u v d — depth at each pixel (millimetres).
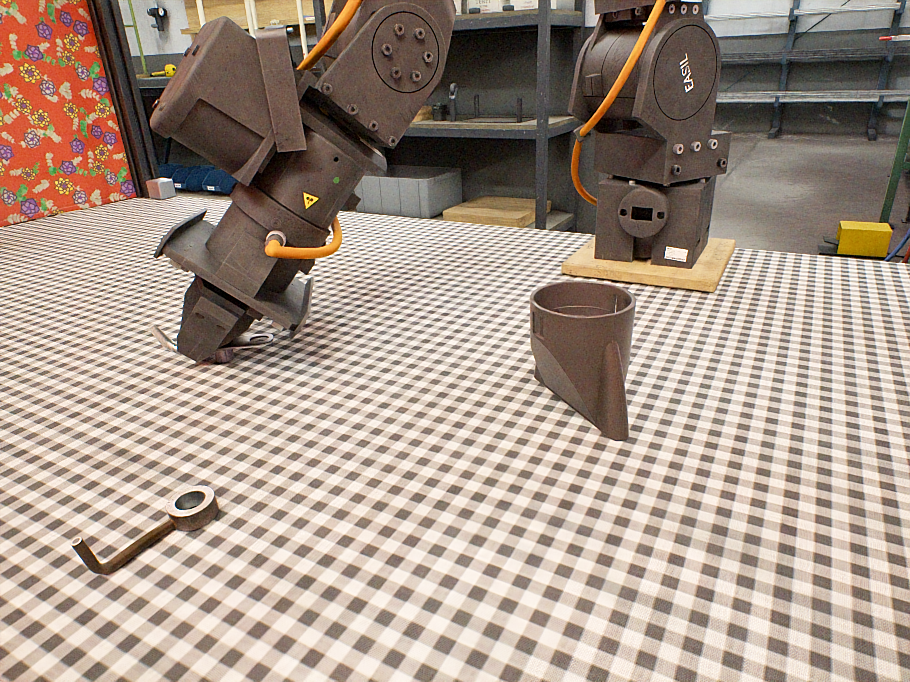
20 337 467
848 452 295
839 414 325
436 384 373
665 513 261
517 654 202
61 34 843
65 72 854
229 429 336
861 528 249
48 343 454
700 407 337
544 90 2566
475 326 451
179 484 293
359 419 340
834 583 224
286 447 318
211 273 344
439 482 286
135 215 850
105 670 203
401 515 267
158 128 331
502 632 210
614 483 281
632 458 297
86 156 897
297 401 361
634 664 197
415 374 386
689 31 444
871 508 259
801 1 6349
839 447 299
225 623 218
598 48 488
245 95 330
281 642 210
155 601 229
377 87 356
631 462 295
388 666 200
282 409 353
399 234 700
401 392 366
